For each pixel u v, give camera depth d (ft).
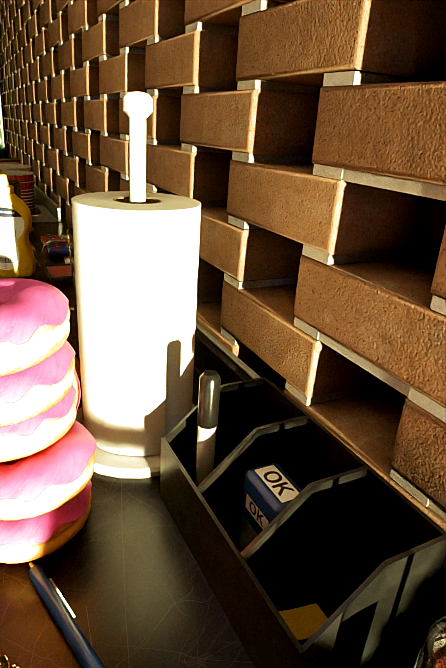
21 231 3.055
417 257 1.447
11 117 8.699
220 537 1.044
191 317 1.460
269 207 1.575
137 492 1.417
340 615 0.811
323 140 1.300
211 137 1.867
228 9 1.653
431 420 1.096
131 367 1.395
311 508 1.019
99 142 3.678
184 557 1.213
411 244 1.460
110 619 1.046
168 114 2.421
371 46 1.163
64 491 1.115
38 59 5.419
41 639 0.992
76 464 1.138
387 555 1.029
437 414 1.087
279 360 1.637
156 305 1.332
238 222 1.782
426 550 0.859
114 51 3.061
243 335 1.840
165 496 1.364
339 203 1.295
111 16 2.979
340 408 1.544
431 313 1.065
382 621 0.891
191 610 1.079
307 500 1.002
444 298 1.031
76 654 0.951
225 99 1.737
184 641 1.011
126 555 1.207
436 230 1.374
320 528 1.061
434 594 1.076
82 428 1.255
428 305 1.090
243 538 1.265
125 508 1.355
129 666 0.955
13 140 8.855
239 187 1.726
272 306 1.697
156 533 1.279
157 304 1.332
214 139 1.848
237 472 1.190
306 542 1.058
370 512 1.062
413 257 1.460
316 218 1.373
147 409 1.454
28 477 1.064
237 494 1.220
